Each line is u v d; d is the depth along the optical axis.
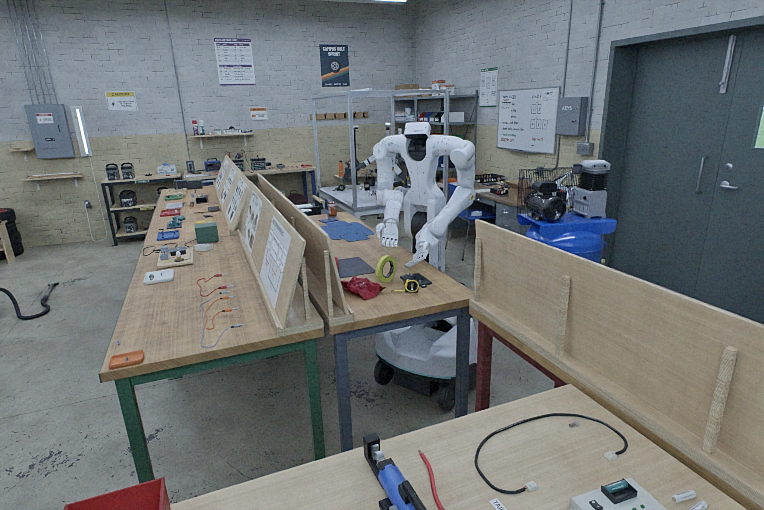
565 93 4.647
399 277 2.190
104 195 5.960
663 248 4.184
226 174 4.384
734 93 3.461
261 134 6.943
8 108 5.750
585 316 1.322
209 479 2.208
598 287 1.247
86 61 5.910
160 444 2.452
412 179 2.448
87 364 3.263
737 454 0.988
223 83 6.558
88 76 5.961
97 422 2.644
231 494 0.985
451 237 6.002
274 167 6.786
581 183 3.170
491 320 1.725
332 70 7.063
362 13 6.998
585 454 1.063
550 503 0.937
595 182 3.048
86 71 5.938
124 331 1.739
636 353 1.180
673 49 3.841
